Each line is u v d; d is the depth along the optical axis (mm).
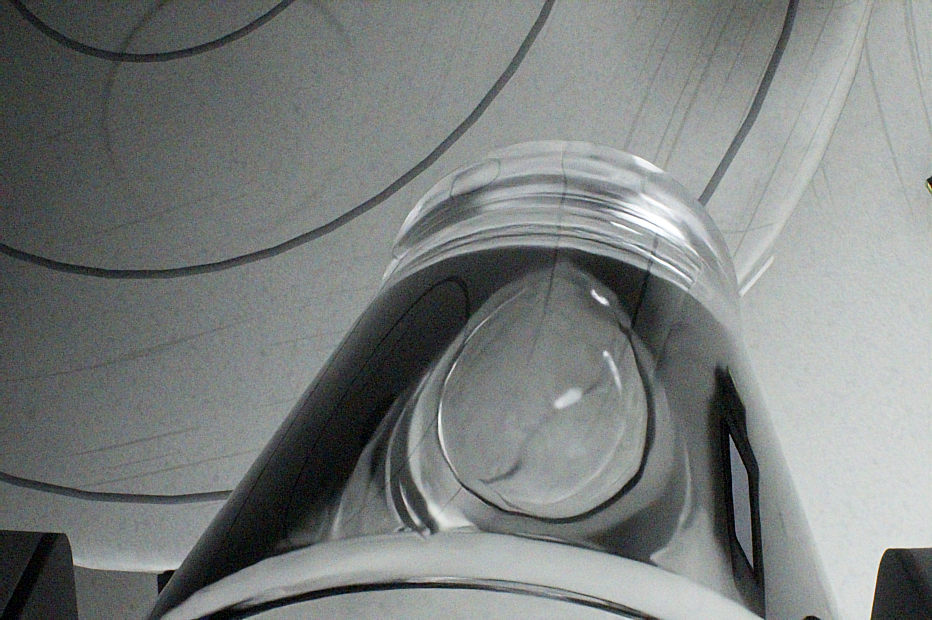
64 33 329
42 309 322
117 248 321
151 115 323
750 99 300
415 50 313
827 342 326
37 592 139
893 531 319
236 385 313
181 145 321
